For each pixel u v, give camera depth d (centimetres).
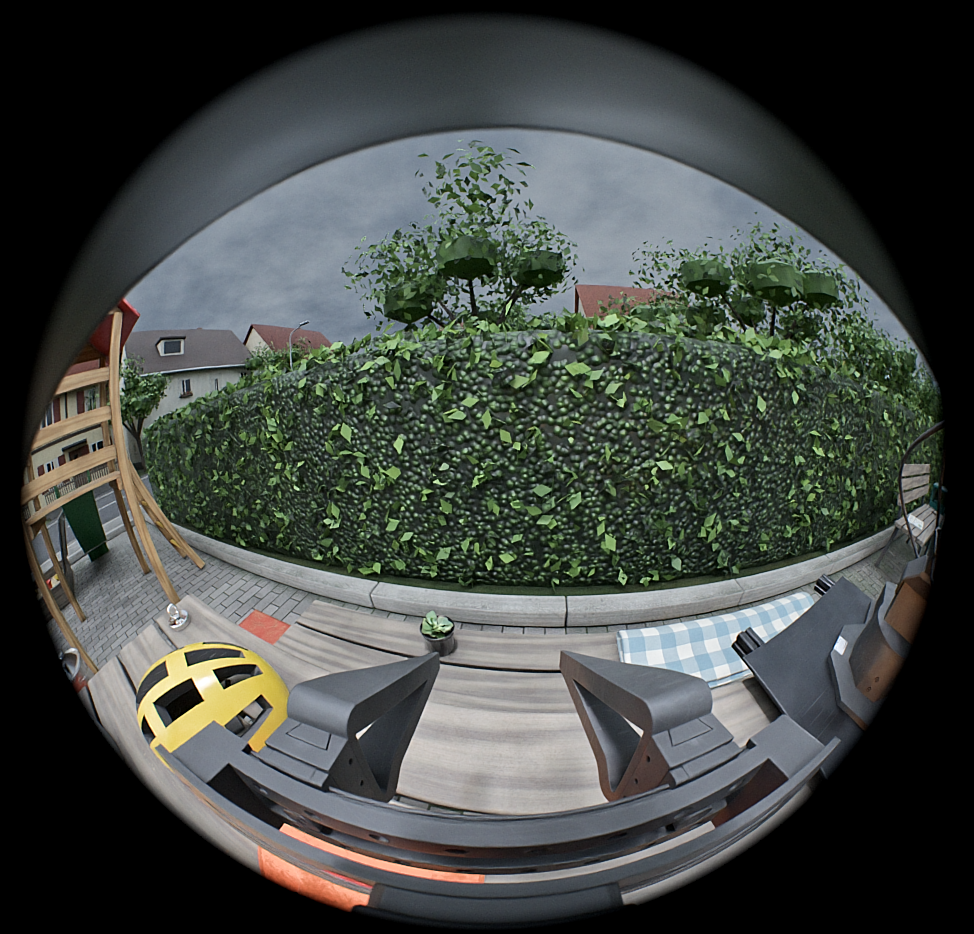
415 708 8.3
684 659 48.3
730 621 52.2
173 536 128.5
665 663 49.3
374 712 5.7
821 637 14.7
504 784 16.0
